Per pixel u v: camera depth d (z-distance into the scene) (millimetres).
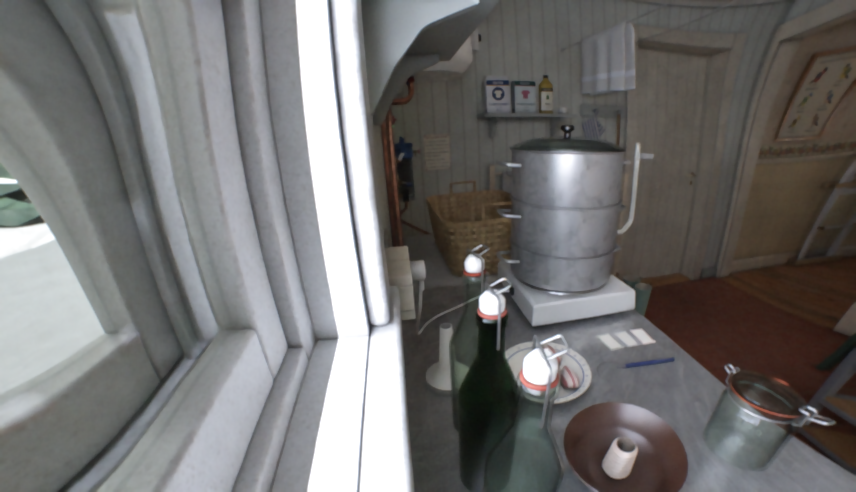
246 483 143
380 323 308
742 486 337
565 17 1804
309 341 276
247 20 174
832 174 2457
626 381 557
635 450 356
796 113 2178
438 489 407
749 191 2368
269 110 220
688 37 1873
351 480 163
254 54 189
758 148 2212
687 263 2728
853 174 2401
